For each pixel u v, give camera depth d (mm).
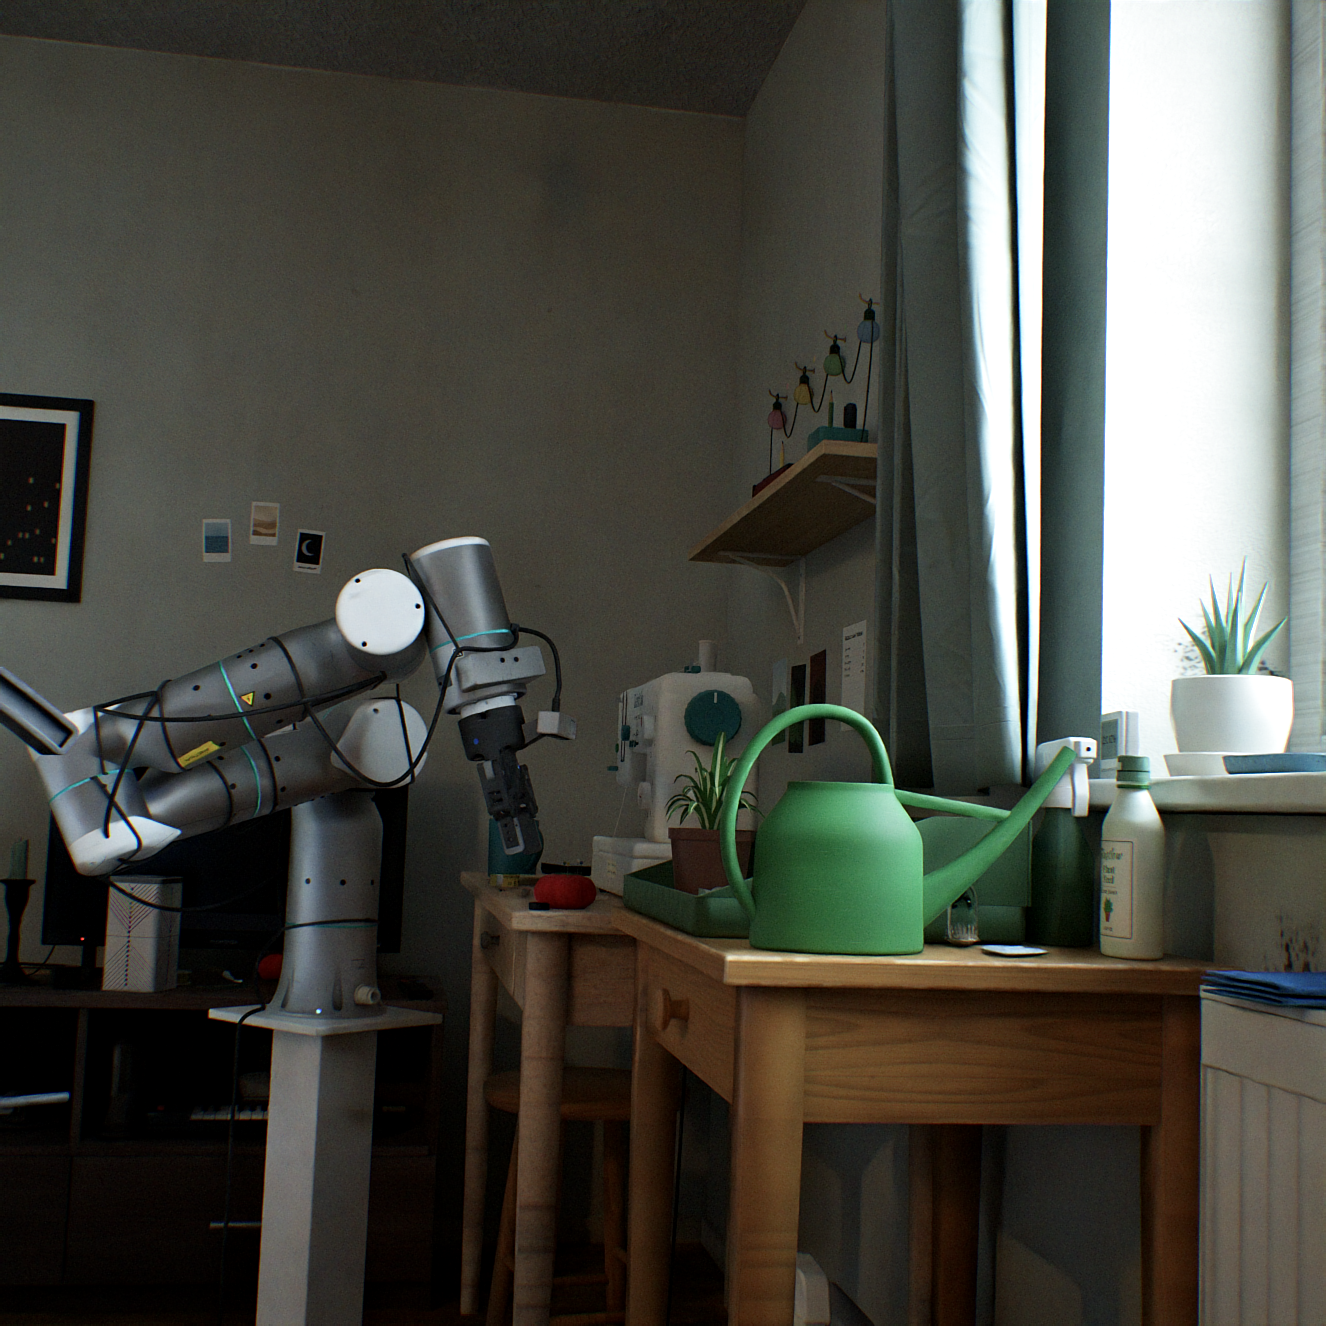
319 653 1922
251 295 3276
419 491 3301
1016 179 1559
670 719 1980
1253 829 1307
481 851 3261
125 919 2759
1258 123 1680
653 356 3410
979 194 1542
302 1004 2144
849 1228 2321
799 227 2945
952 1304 1751
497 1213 3206
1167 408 1635
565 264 3394
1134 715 1509
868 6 2568
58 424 3182
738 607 3287
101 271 3229
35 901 3107
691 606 3378
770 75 3258
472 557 1859
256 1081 2953
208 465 3233
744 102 3414
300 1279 2119
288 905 2195
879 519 1741
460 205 3366
